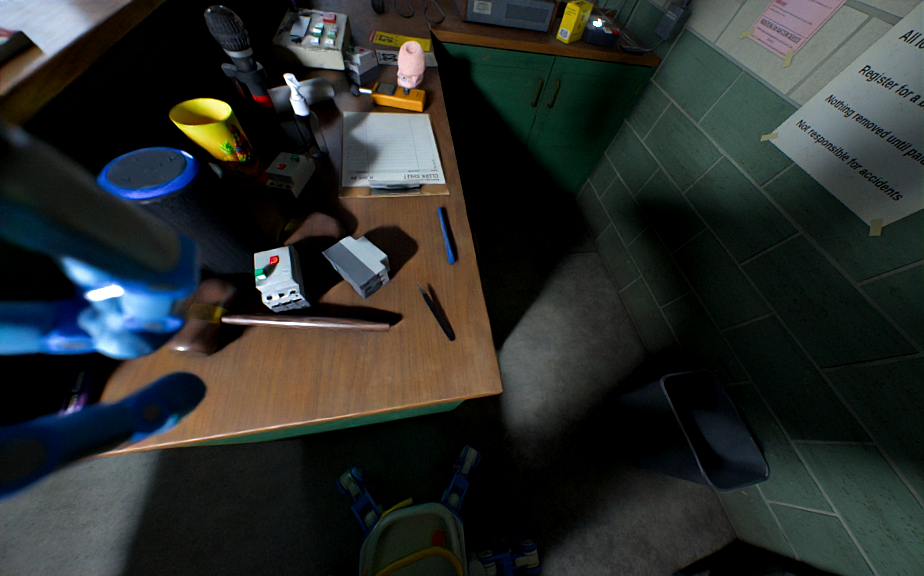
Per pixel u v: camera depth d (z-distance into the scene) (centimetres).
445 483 103.6
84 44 33.6
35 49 30.8
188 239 9.3
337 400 34.6
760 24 90.7
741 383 103.7
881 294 70.8
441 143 66.1
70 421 7.9
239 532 88.9
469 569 73.9
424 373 37.9
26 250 32.4
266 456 99.9
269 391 34.0
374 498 81.0
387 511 75.4
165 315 10.2
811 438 85.6
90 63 34.2
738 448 95.9
